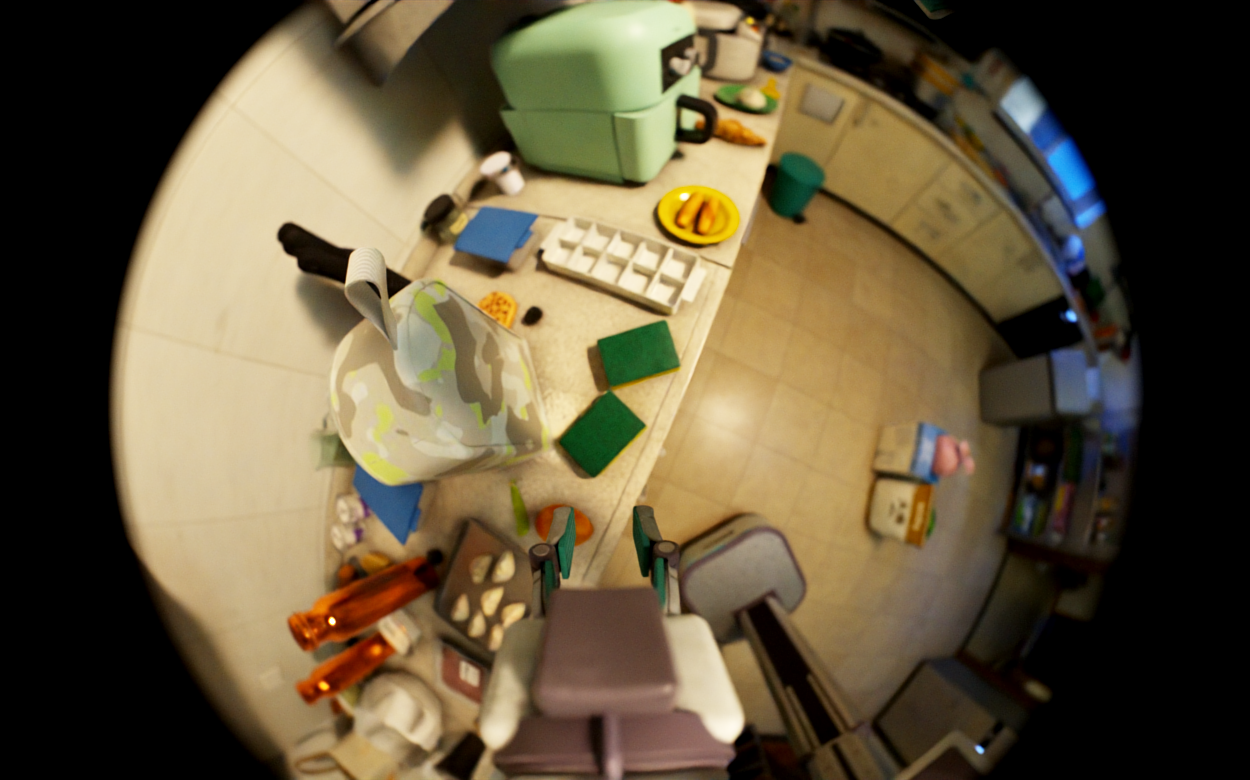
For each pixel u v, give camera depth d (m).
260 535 0.224
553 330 0.434
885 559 1.021
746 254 1.270
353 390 0.163
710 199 0.405
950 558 0.933
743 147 0.445
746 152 0.443
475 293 0.460
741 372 1.214
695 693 0.052
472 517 0.416
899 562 1.003
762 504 1.143
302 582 0.319
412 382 0.166
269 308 0.204
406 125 0.260
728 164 0.442
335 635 0.173
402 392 0.163
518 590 0.393
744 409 1.197
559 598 0.067
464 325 0.245
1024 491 0.733
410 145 0.296
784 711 0.367
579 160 0.418
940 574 0.933
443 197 0.390
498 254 0.402
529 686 0.053
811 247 1.241
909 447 0.863
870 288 1.183
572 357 0.426
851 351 1.166
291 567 0.293
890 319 1.153
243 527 0.186
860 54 0.357
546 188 0.474
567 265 0.416
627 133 0.323
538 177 0.481
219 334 0.125
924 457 0.788
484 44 0.239
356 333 0.177
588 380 0.420
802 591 0.841
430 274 0.481
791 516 1.121
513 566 0.385
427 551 0.419
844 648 0.977
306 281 0.254
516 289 0.451
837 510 1.096
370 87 0.150
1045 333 0.548
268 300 0.197
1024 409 0.619
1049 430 0.639
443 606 0.401
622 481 0.400
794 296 1.224
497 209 0.416
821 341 1.188
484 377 0.258
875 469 1.079
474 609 0.396
